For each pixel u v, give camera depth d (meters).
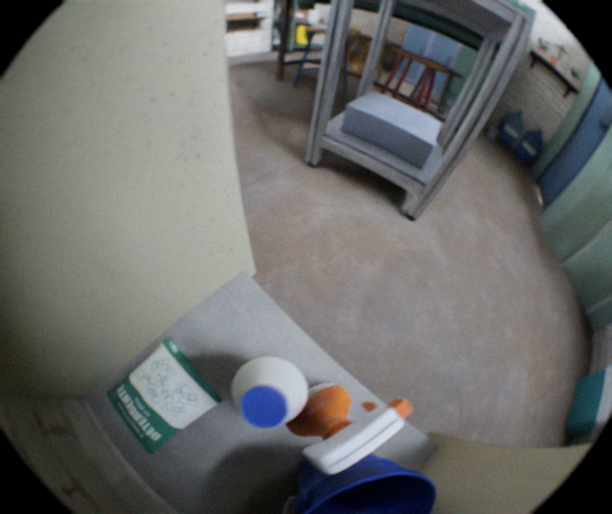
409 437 0.313
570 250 0.658
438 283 0.580
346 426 0.159
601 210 0.338
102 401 0.267
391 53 1.876
